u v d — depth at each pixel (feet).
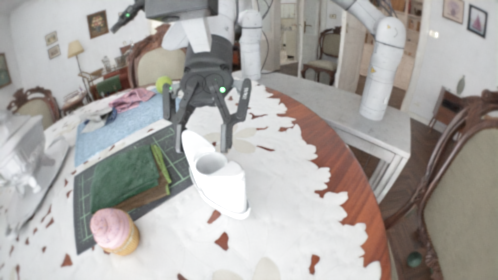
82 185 0.802
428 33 4.485
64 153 1.004
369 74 1.509
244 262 0.573
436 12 3.676
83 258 0.452
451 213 0.801
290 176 0.929
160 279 0.483
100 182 0.763
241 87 0.781
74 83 8.431
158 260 0.546
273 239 0.651
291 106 1.613
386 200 3.444
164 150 1.107
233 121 0.778
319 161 1.018
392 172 1.400
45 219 0.527
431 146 4.955
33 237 0.390
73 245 0.483
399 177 3.961
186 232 0.667
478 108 0.680
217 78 0.789
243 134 1.254
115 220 0.506
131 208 0.715
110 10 8.059
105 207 0.660
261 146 1.146
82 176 0.866
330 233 0.652
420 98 6.124
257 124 1.359
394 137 1.399
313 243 0.624
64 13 5.312
